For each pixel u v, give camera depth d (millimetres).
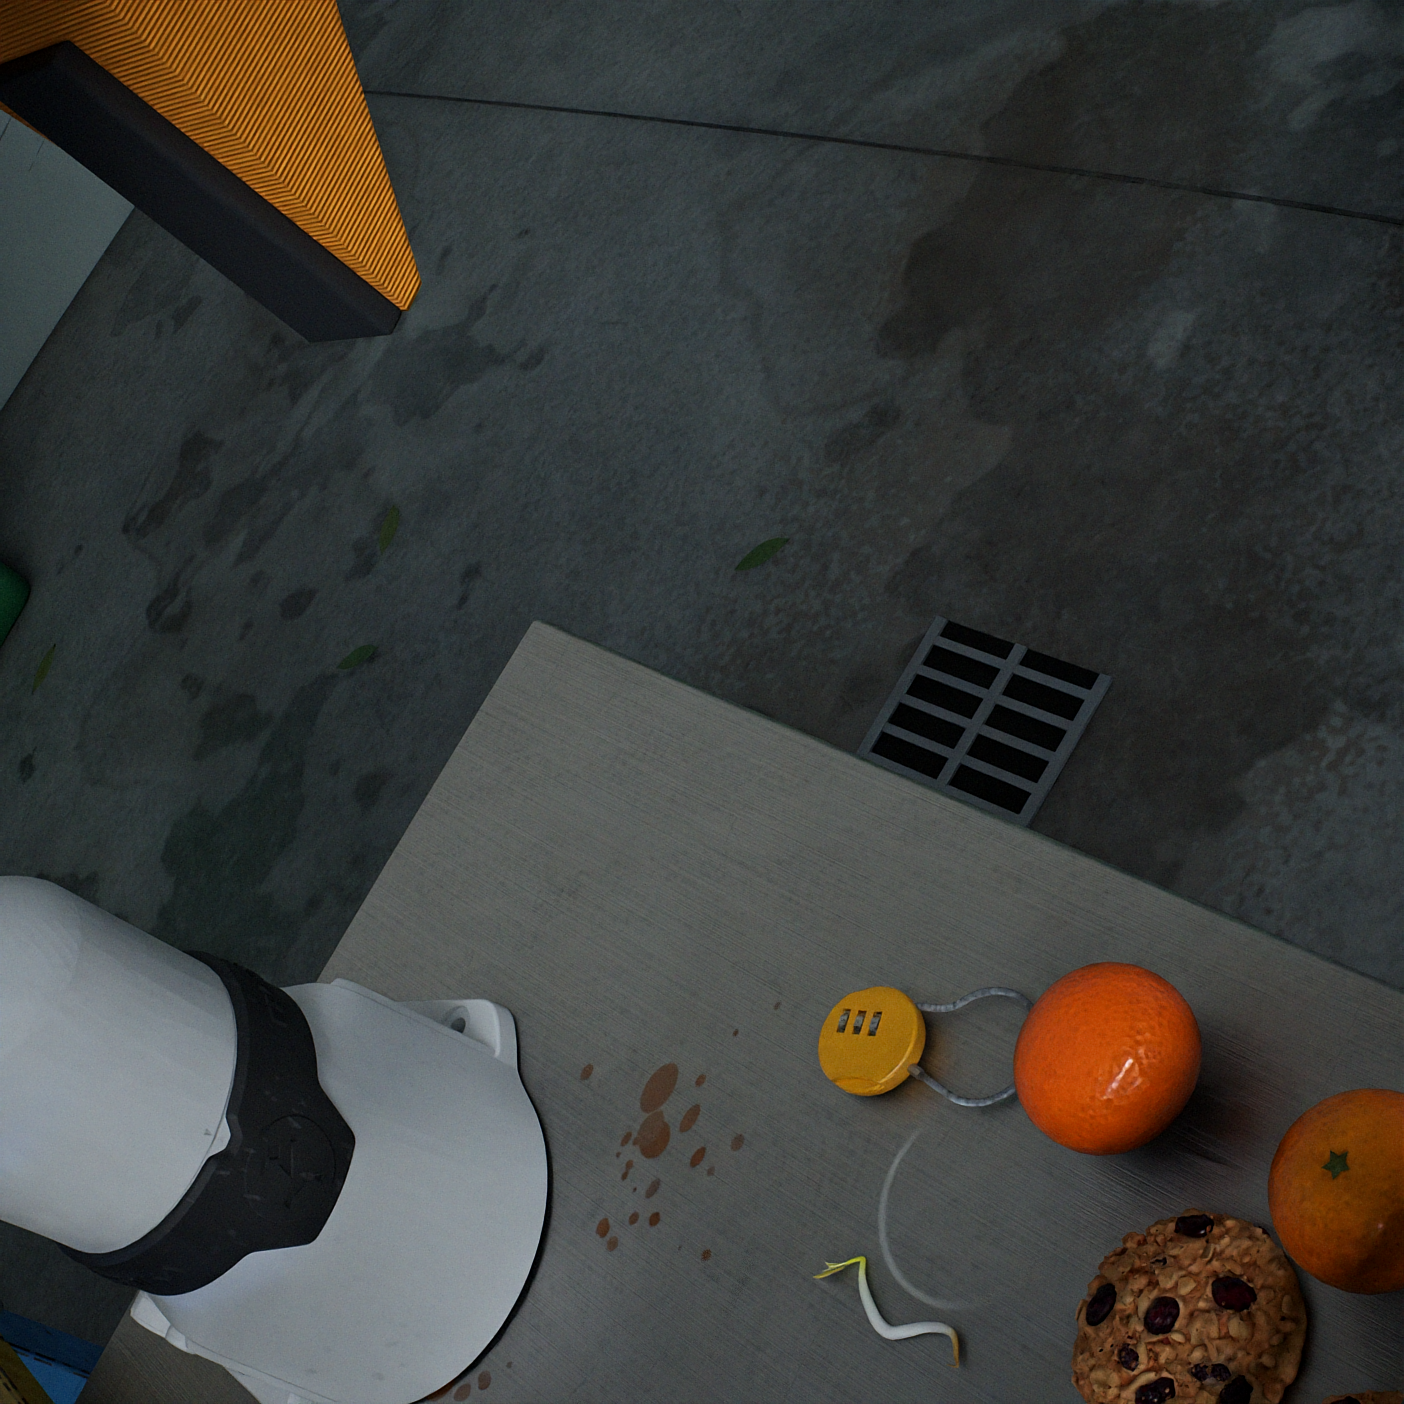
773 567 2043
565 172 2585
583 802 906
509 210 2620
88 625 2778
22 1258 2259
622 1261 782
